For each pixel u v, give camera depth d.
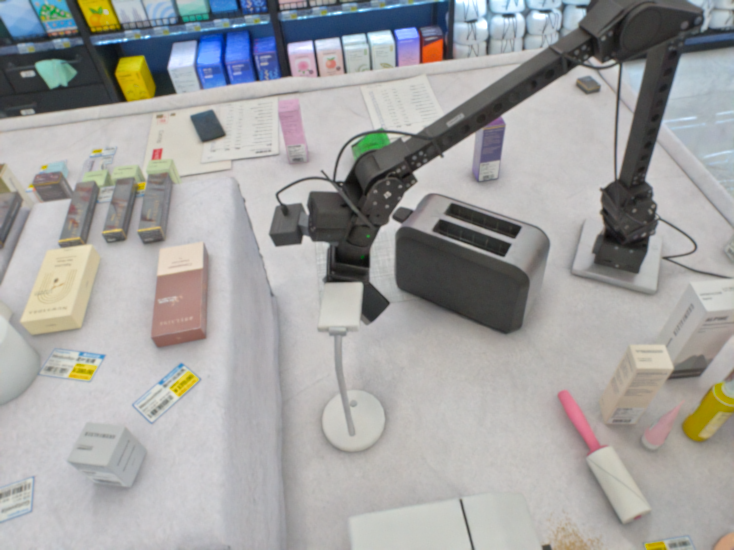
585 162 1.375
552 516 0.817
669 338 0.915
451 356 1.015
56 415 0.602
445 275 1.007
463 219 1.055
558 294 1.099
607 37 0.702
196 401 0.605
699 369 0.936
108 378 0.631
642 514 0.787
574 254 1.168
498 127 1.233
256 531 0.654
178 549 0.512
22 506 0.536
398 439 0.913
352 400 0.939
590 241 1.166
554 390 0.957
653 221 0.998
